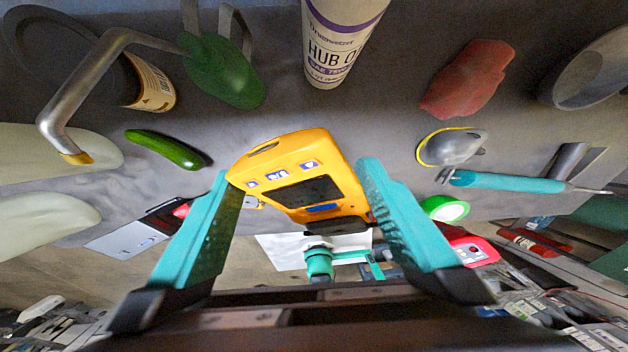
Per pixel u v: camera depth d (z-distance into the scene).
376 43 0.214
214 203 0.063
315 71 0.187
